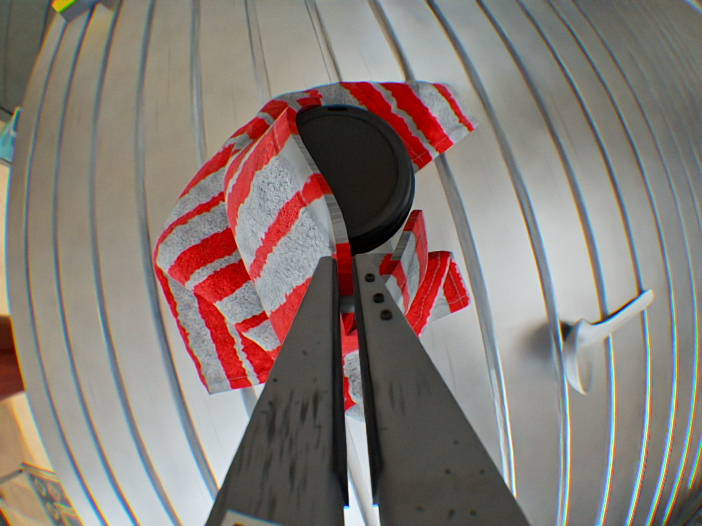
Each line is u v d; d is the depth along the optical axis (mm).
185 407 231
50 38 269
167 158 240
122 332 225
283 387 56
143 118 258
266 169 119
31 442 1001
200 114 257
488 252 231
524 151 239
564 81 248
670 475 198
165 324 226
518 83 246
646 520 190
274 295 154
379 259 214
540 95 245
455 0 258
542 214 233
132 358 223
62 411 216
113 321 226
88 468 210
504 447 226
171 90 247
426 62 248
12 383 549
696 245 230
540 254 235
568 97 246
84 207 237
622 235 231
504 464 224
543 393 219
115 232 234
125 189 238
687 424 206
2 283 1095
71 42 264
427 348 224
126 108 247
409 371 57
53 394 218
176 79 249
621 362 219
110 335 234
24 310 227
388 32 265
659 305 224
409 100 225
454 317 226
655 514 190
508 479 220
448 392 52
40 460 990
